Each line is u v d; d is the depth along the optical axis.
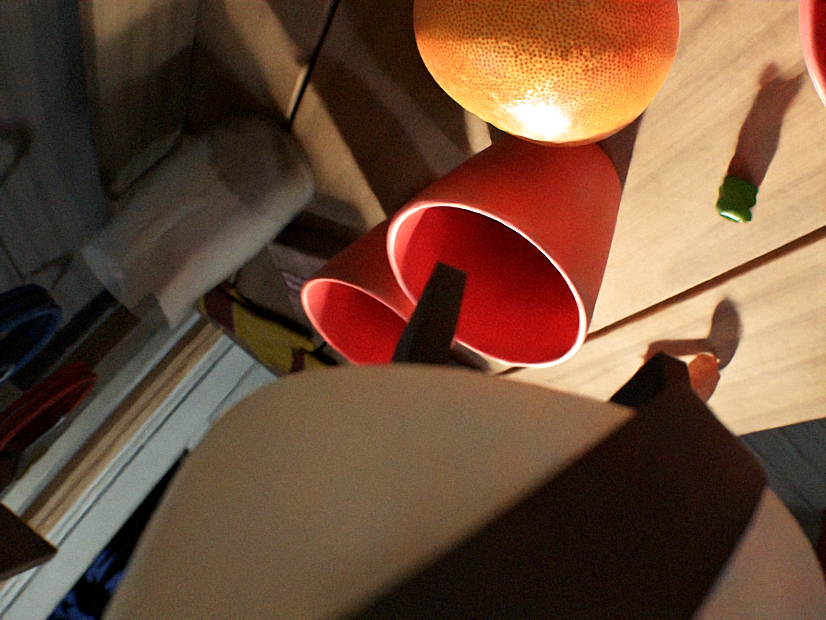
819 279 0.262
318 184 0.441
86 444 1.902
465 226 0.321
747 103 0.222
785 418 0.347
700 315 0.327
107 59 0.311
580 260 0.233
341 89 0.349
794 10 0.183
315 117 0.383
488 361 0.501
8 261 0.462
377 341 0.420
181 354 2.139
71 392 0.553
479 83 0.179
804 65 0.196
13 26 0.282
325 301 0.399
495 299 0.320
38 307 0.331
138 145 0.427
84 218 0.539
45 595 1.665
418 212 0.273
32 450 0.667
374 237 0.361
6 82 0.311
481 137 0.320
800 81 0.201
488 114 0.194
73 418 1.028
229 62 0.385
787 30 0.190
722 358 0.342
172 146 0.484
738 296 0.300
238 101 0.414
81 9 0.275
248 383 2.222
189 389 2.121
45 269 0.537
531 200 0.231
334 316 0.409
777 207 0.248
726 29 0.204
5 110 0.328
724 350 0.336
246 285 0.673
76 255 0.581
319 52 0.350
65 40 0.331
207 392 2.118
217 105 0.432
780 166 0.233
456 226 0.316
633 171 0.281
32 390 0.485
